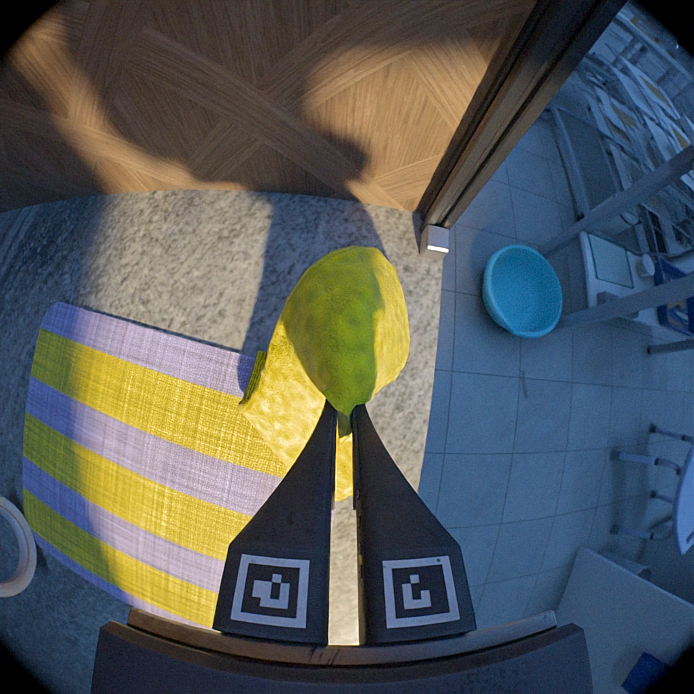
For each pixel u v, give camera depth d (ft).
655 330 3.784
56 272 0.637
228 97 0.390
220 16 0.226
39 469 0.563
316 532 0.215
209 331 0.653
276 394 0.521
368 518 0.230
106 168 0.551
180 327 0.649
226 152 0.545
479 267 3.593
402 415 0.662
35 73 0.196
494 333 3.509
